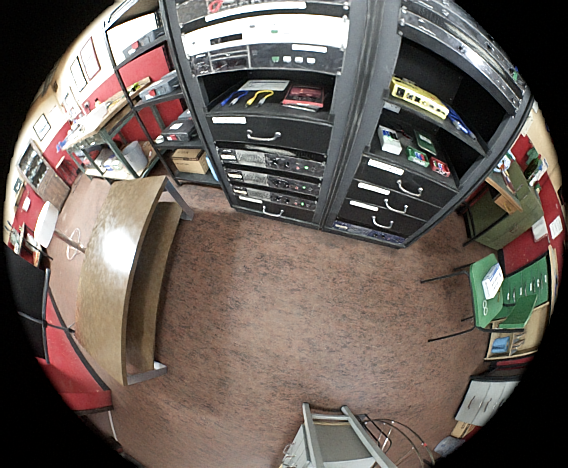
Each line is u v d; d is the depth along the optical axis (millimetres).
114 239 703
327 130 534
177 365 786
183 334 892
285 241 1167
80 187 1630
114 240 700
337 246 1144
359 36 230
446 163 572
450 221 1205
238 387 753
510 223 627
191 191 1373
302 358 846
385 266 1070
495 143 244
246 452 465
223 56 347
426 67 381
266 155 715
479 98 274
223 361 830
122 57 534
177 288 1026
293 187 859
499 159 264
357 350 846
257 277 1067
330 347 868
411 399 599
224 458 397
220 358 838
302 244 1156
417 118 641
